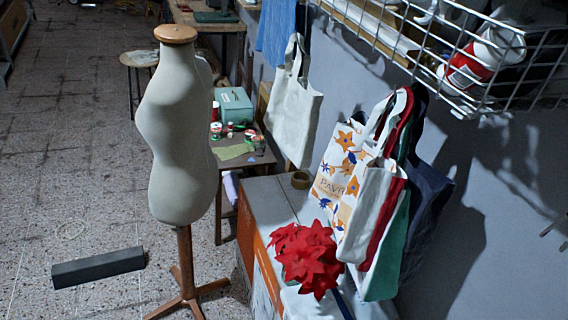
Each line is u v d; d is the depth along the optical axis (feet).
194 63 4.022
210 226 7.946
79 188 8.442
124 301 6.412
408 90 2.940
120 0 19.694
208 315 6.364
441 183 3.132
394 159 3.344
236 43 9.846
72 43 14.692
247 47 9.732
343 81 5.252
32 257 6.916
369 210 3.106
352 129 3.352
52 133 9.957
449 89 2.188
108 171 8.995
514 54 1.903
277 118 4.780
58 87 11.894
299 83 4.238
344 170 3.554
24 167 8.804
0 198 7.971
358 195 3.033
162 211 4.589
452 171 3.532
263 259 5.185
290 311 4.198
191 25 9.074
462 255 3.545
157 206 4.571
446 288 3.805
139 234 7.582
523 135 2.826
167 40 3.708
